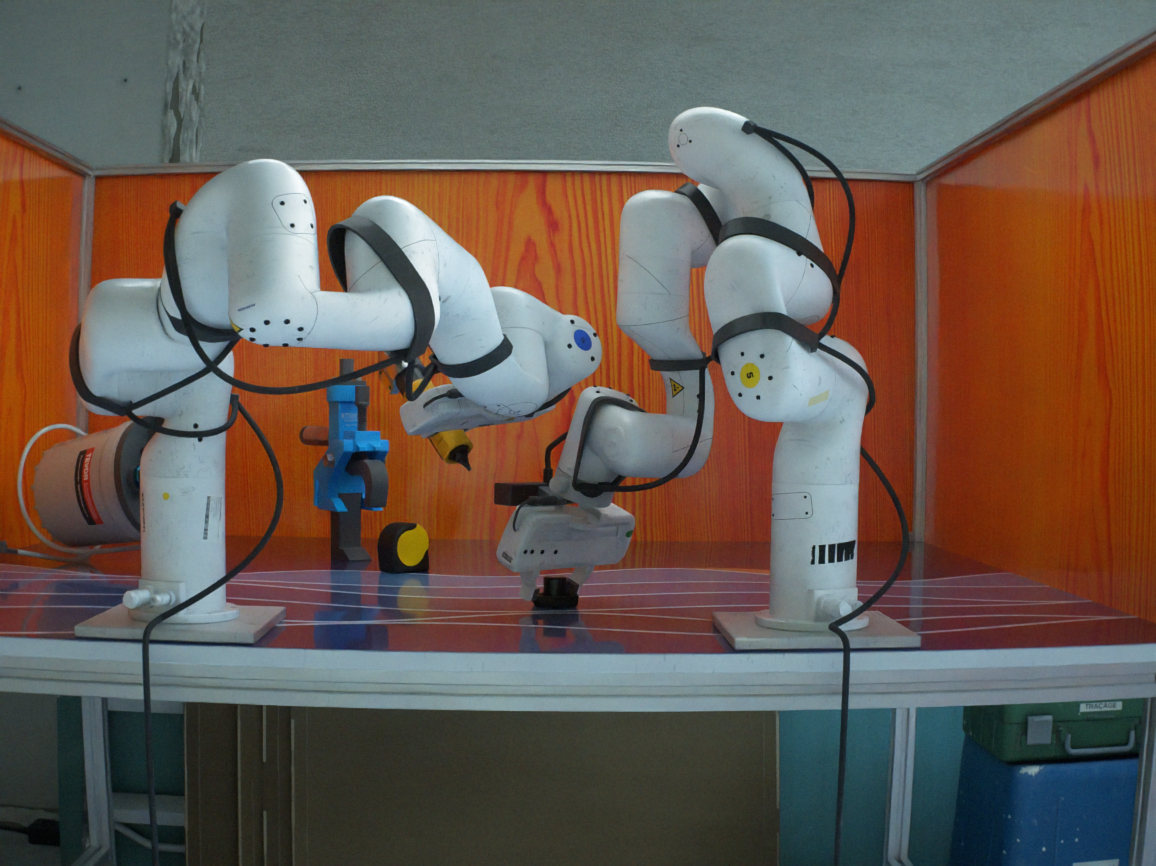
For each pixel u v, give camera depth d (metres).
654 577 2.132
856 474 1.549
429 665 1.458
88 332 1.395
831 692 1.489
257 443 2.701
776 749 2.957
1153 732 1.497
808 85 3.436
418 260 1.325
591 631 1.606
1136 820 1.524
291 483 2.705
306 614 1.695
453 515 2.714
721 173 1.592
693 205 1.704
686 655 1.465
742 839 2.916
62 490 2.071
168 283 1.346
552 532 1.747
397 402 2.706
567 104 3.417
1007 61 3.452
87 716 2.654
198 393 1.515
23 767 3.412
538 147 3.418
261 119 3.393
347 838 2.857
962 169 2.454
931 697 1.483
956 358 2.512
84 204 2.661
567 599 1.790
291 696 1.465
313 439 2.412
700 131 1.589
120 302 1.392
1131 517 1.711
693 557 2.425
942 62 3.446
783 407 1.479
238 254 1.277
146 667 1.417
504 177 2.700
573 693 1.482
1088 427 1.866
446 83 3.406
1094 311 1.842
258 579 2.026
